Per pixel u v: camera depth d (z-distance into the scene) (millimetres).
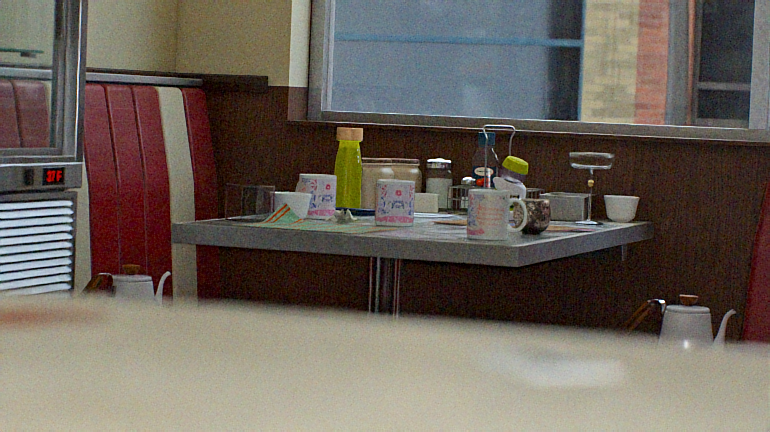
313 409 675
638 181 4828
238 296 5224
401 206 4149
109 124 4680
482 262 3754
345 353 829
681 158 4788
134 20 5032
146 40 5099
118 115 4715
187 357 796
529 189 4927
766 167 4715
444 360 820
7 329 862
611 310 4864
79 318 916
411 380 756
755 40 4843
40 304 969
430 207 4746
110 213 4632
